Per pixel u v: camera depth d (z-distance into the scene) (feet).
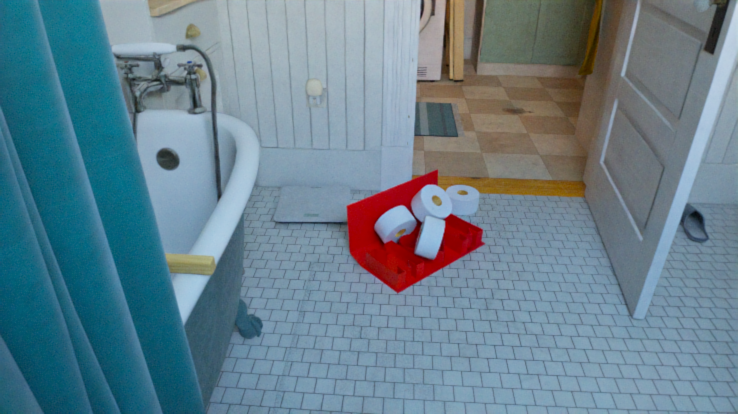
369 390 4.366
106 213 1.330
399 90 6.765
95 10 1.185
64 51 1.134
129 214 1.383
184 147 4.725
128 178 1.356
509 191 7.482
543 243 6.330
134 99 4.120
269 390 4.357
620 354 4.716
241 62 6.738
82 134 1.222
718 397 4.265
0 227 0.888
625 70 6.104
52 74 0.996
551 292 5.507
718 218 6.866
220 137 4.511
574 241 6.370
